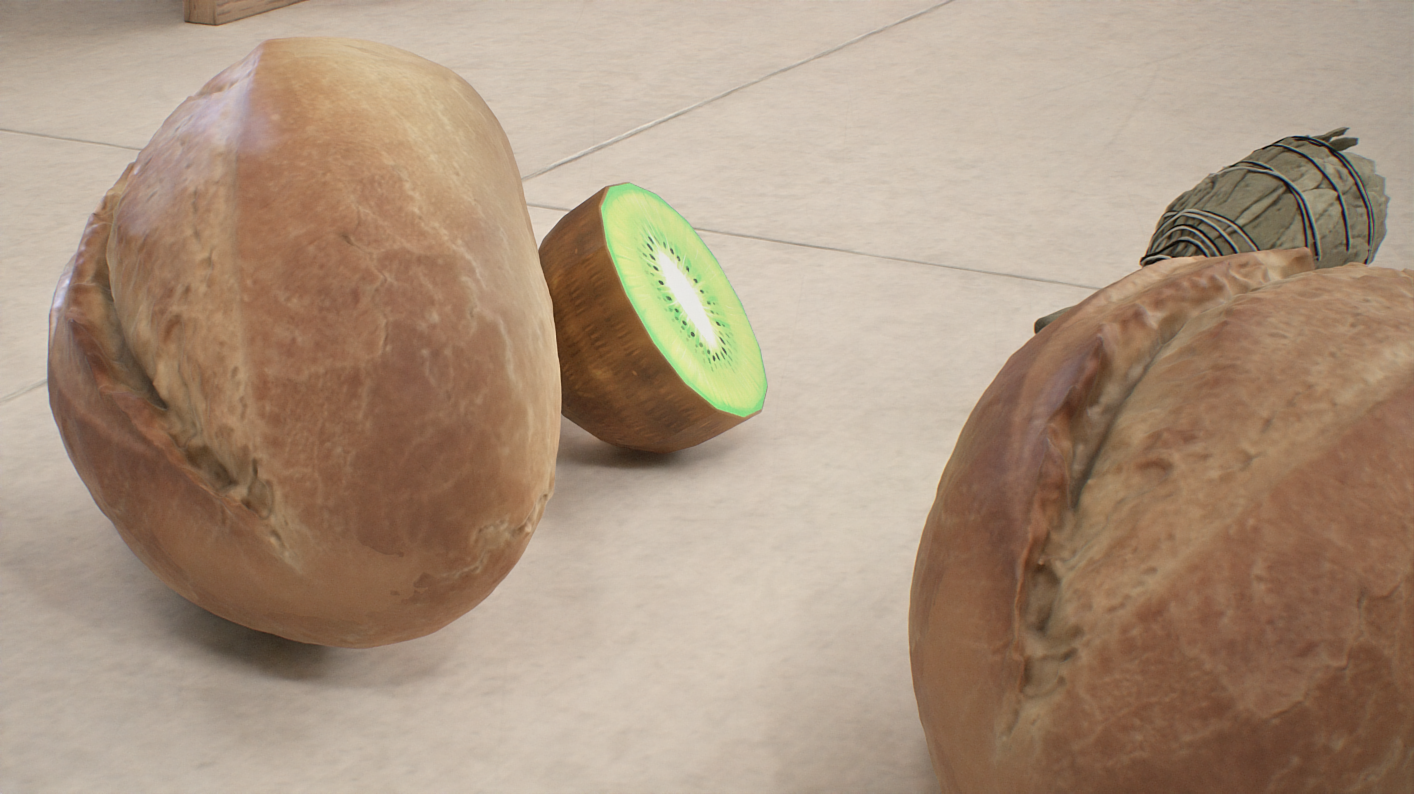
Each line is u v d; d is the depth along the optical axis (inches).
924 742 17.23
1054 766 14.01
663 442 21.68
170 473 17.42
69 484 21.65
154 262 17.81
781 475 21.83
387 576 16.97
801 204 29.87
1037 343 15.74
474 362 16.92
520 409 17.04
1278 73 36.58
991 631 14.54
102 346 18.29
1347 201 24.49
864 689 17.99
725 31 39.09
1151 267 16.65
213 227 17.58
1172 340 15.50
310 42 19.20
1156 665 13.80
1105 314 15.81
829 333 25.41
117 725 17.47
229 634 18.86
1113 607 14.02
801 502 21.26
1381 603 13.70
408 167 17.60
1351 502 13.97
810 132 33.12
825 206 29.79
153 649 18.61
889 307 26.20
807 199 30.07
